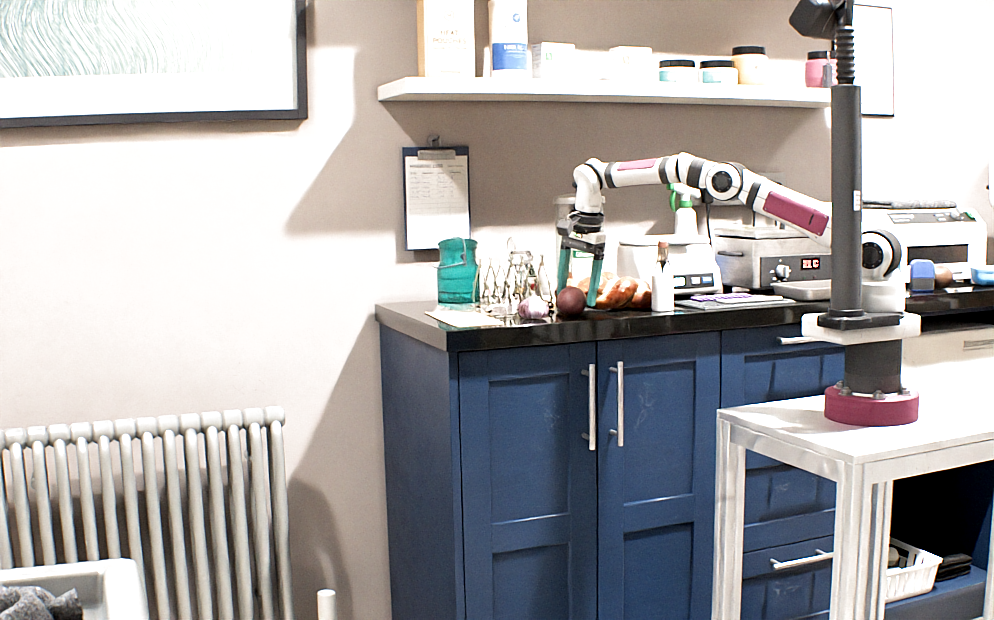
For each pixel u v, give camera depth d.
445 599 2.161
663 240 2.317
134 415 2.319
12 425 2.223
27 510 2.127
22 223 2.188
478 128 2.537
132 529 2.202
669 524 2.259
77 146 2.213
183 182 2.305
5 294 2.190
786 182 2.870
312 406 2.465
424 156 2.472
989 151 3.140
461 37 2.342
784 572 2.397
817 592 2.441
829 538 2.426
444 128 2.507
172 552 2.317
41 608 0.683
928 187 3.060
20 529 2.117
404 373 2.321
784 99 2.581
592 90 2.391
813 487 2.399
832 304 1.770
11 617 0.662
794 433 1.773
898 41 2.967
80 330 2.257
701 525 2.289
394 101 2.457
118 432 2.197
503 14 2.372
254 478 2.294
